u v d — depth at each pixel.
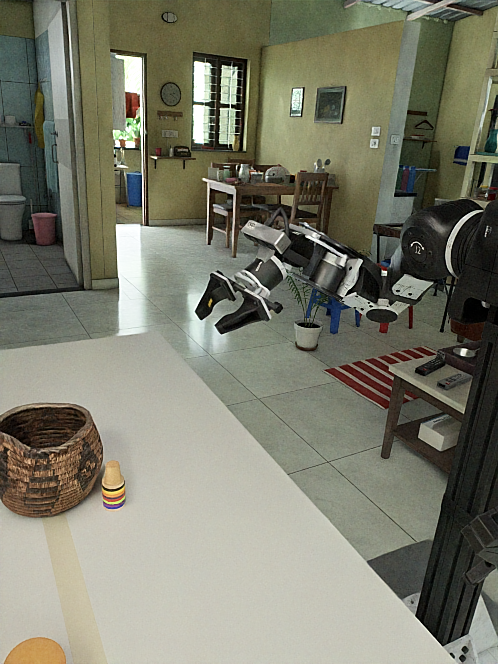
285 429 2.425
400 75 5.001
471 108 8.257
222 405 1.030
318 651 0.552
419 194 9.266
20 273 4.572
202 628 0.569
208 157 7.111
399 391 2.114
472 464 0.725
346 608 0.604
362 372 3.053
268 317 0.799
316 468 2.156
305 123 6.314
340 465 2.185
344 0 7.285
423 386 1.966
